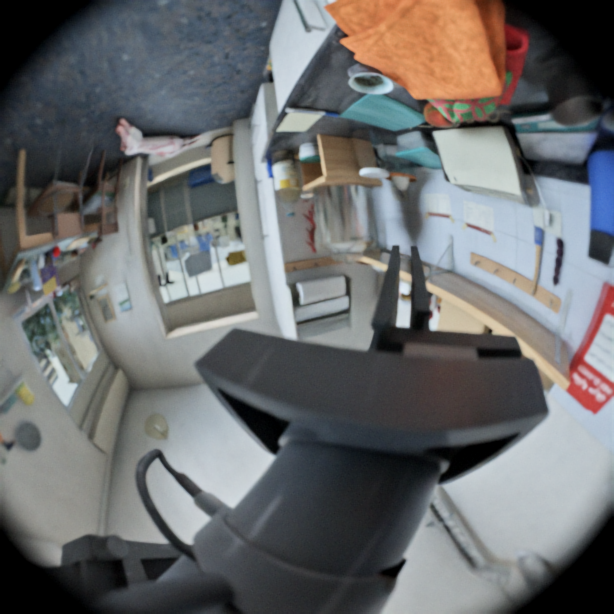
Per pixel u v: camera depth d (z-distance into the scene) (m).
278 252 1.027
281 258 1.010
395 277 0.067
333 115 0.296
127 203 1.068
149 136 0.651
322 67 0.093
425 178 0.570
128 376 1.726
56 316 0.519
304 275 1.075
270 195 0.909
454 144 0.215
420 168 0.564
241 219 1.574
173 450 1.146
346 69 0.092
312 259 1.035
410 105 0.166
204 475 0.976
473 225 0.436
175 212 2.705
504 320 0.273
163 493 0.606
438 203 0.569
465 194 0.408
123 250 1.252
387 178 0.650
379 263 0.781
